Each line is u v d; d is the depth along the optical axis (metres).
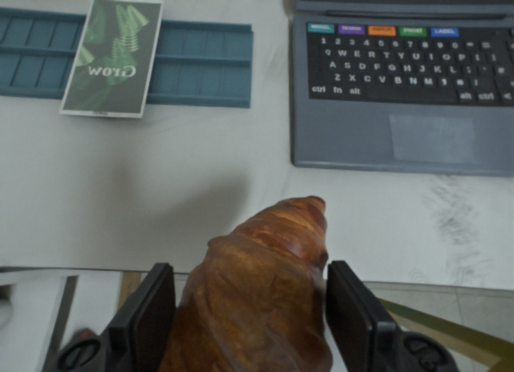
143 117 0.310
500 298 1.095
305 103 0.299
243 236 0.113
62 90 0.300
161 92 0.316
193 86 0.319
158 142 0.300
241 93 0.318
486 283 0.260
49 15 0.338
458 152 0.283
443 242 0.271
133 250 0.263
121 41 0.323
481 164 0.280
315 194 0.285
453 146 0.285
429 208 0.282
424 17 0.336
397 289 1.095
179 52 0.335
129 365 0.073
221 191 0.284
